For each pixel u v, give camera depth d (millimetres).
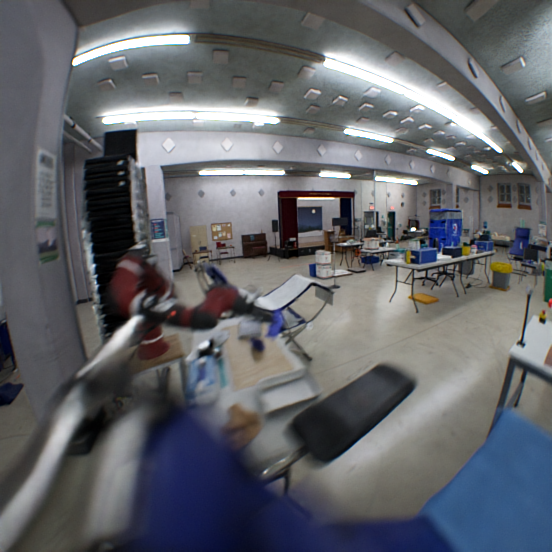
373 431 1507
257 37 2926
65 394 117
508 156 6785
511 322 2625
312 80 4150
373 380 617
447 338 2577
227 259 12211
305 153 7325
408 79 3866
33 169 955
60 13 896
